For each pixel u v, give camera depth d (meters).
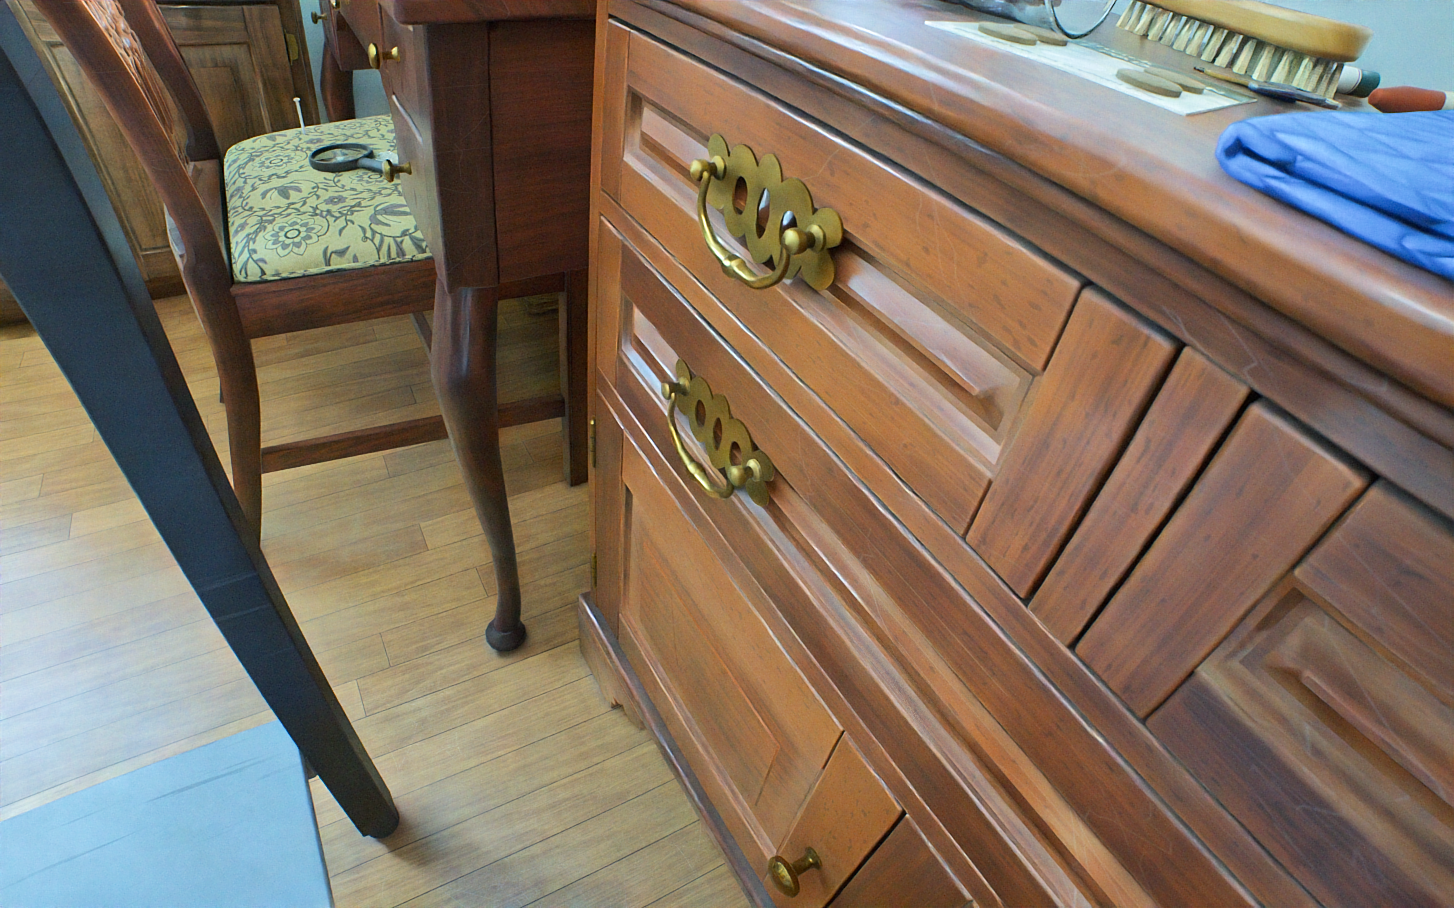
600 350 0.588
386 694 0.834
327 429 1.166
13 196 0.250
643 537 0.630
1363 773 0.177
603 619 0.823
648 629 0.686
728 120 0.349
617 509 0.659
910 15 0.285
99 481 1.002
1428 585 0.149
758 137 0.332
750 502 0.446
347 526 1.019
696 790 0.684
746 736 0.547
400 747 0.787
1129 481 0.216
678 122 0.405
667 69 0.385
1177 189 0.160
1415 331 0.125
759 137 0.332
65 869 0.460
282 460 0.892
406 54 0.518
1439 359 0.123
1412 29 0.401
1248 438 0.179
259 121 1.226
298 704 0.514
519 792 0.772
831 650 0.398
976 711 0.315
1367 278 0.132
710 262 0.401
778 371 0.373
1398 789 0.171
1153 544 0.213
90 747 0.719
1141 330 0.199
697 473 0.451
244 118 1.205
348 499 1.059
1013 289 0.235
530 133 0.536
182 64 0.870
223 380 0.780
